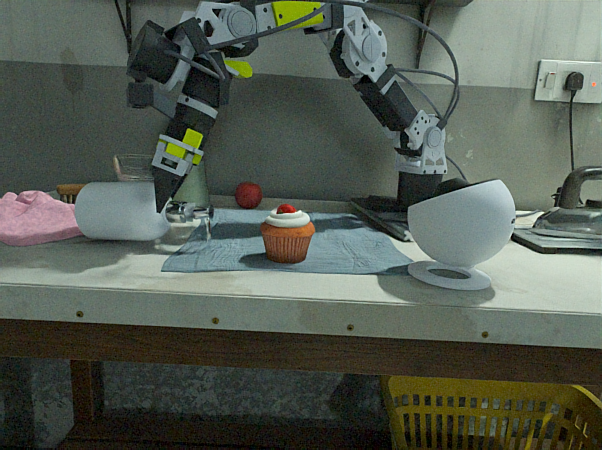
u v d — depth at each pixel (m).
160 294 0.481
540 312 0.482
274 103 1.099
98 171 1.138
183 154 0.577
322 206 1.039
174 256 0.597
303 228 0.585
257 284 0.514
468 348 0.539
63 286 0.483
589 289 0.558
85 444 1.093
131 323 0.488
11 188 1.149
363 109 1.100
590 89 1.078
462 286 0.527
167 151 0.573
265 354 0.542
